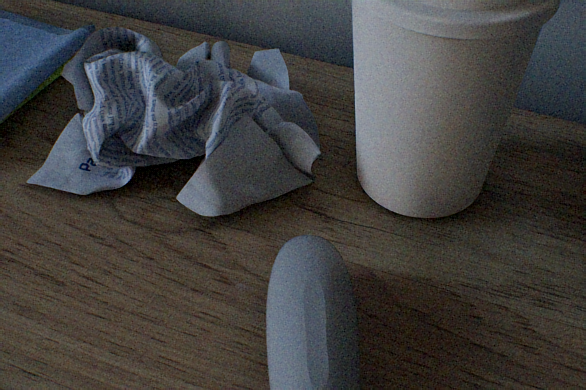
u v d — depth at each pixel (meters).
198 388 0.343
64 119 0.469
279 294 0.344
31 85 0.464
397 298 0.380
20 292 0.377
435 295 0.382
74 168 0.432
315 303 0.335
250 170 0.408
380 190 0.413
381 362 0.354
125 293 0.379
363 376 0.349
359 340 0.363
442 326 0.369
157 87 0.398
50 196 0.423
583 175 0.444
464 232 0.412
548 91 0.501
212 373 0.348
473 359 0.356
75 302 0.374
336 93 0.492
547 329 0.368
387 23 0.343
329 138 0.462
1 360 0.350
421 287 0.385
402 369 0.352
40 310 0.370
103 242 0.401
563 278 0.391
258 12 0.541
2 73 0.484
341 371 0.315
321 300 0.336
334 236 0.408
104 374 0.346
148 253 0.397
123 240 0.403
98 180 0.425
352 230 0.411
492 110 0.369
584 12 0.461
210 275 0.388
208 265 0.392
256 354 0.356
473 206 0.425
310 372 0.312
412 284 0.386
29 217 0.412
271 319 0.340
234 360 0.353
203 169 0.396
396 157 0.391
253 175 0.410
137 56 0.412
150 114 0.397
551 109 0.508
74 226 0.408
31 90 0.465
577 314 0.375
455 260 0.398
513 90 0.370
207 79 0.422
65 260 0.392
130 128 0.416
